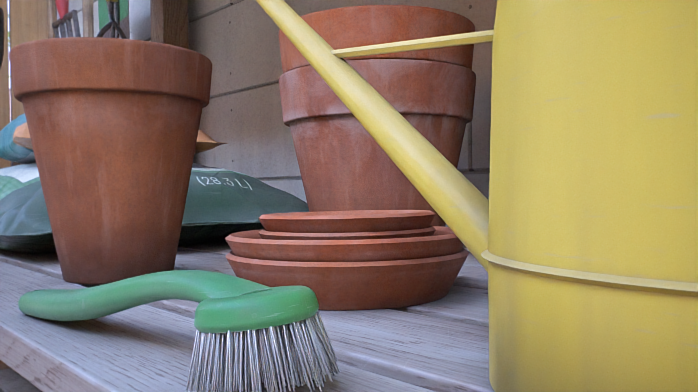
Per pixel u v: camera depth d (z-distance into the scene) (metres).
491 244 0.213
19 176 0.739
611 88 0.158
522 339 0.188
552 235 0.175
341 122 0.599
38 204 0.664
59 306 0.318
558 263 0.172
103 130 0.466
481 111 0.838
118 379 0.240
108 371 0.251
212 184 0.816
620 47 0.157
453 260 0.387
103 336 0.312
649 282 0.150
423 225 0.407
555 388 0.174
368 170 0.603
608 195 0.159
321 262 0.359
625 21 0.156
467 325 0.325
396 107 0.585
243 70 1.269
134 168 0.479
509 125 0.196
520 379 0.189
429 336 0.302
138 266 0.495
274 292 0.210
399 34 0.582
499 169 0.204
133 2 1.658
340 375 0.241
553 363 0.175
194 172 0.837
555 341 0.174
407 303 0.378
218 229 0.792
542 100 0.179
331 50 0.334
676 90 0.146
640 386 0.153
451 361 0.258
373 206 0.610
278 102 1.181
